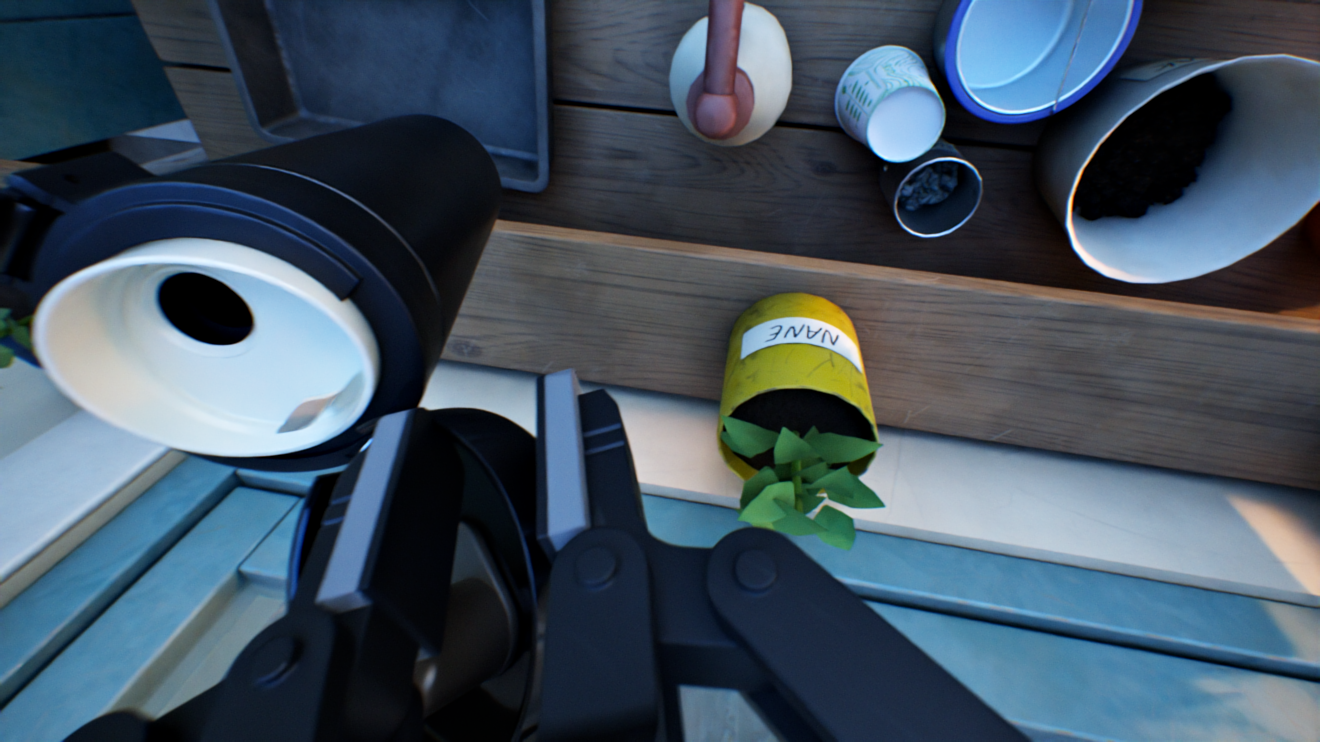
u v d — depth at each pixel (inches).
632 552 2.49
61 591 11.33
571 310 15.09
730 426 10.46
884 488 14.45
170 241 3.74
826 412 11.20
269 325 4.47
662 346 15.34
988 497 14.41
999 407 14.69
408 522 3.14
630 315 14.86
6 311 12.35
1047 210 19.42
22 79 24.05
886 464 15.18
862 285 13.15
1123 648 12.00
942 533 13.42
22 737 9.53
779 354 11.37
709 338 14.89
